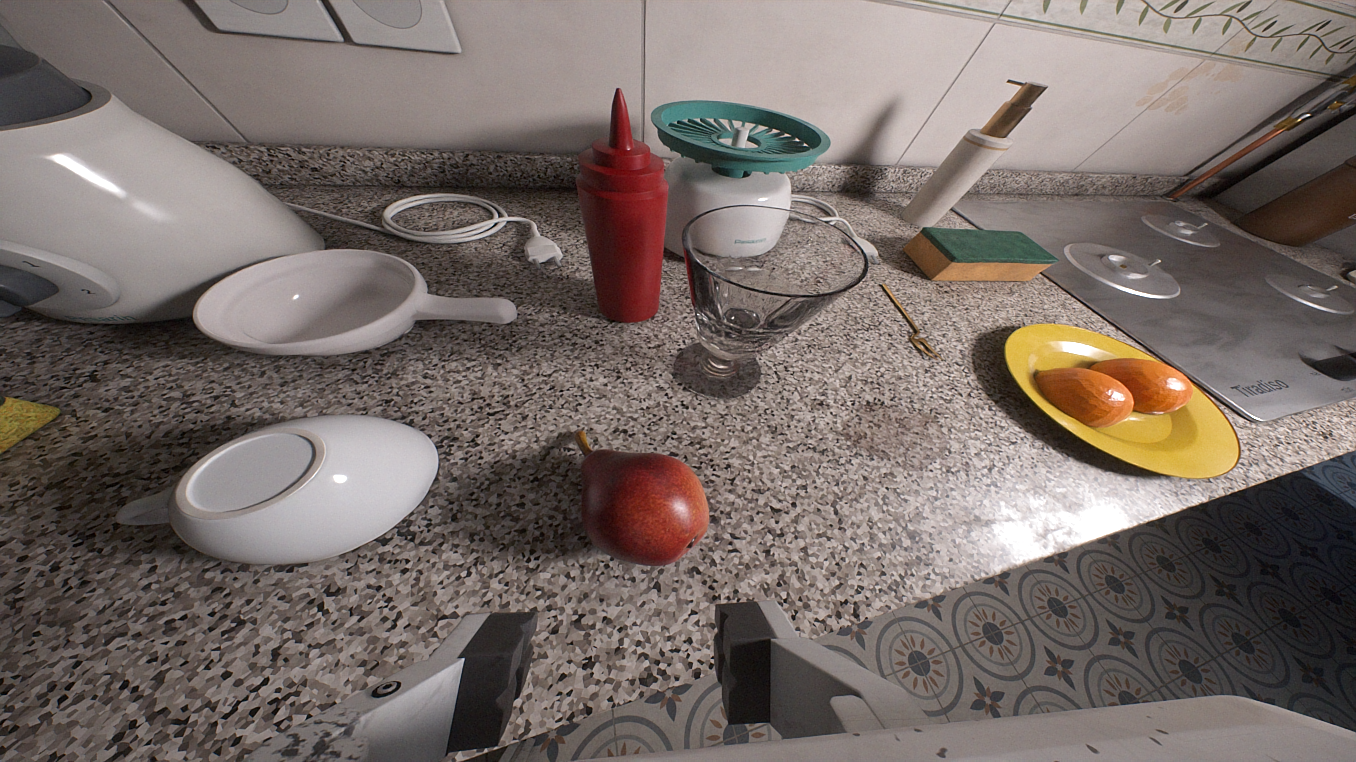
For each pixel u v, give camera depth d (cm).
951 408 31.5
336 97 35.5
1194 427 32.2
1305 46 53.9
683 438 26.3
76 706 14.9
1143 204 73.1
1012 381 34.8
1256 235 70.7
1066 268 50.4
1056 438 30.8
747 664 7.2
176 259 24.0
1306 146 72.4
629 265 25.9
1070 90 52.3
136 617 16.8
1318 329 48.2
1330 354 44.5
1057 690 84.4
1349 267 66.2
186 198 23.5
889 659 84.2
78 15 27.7
